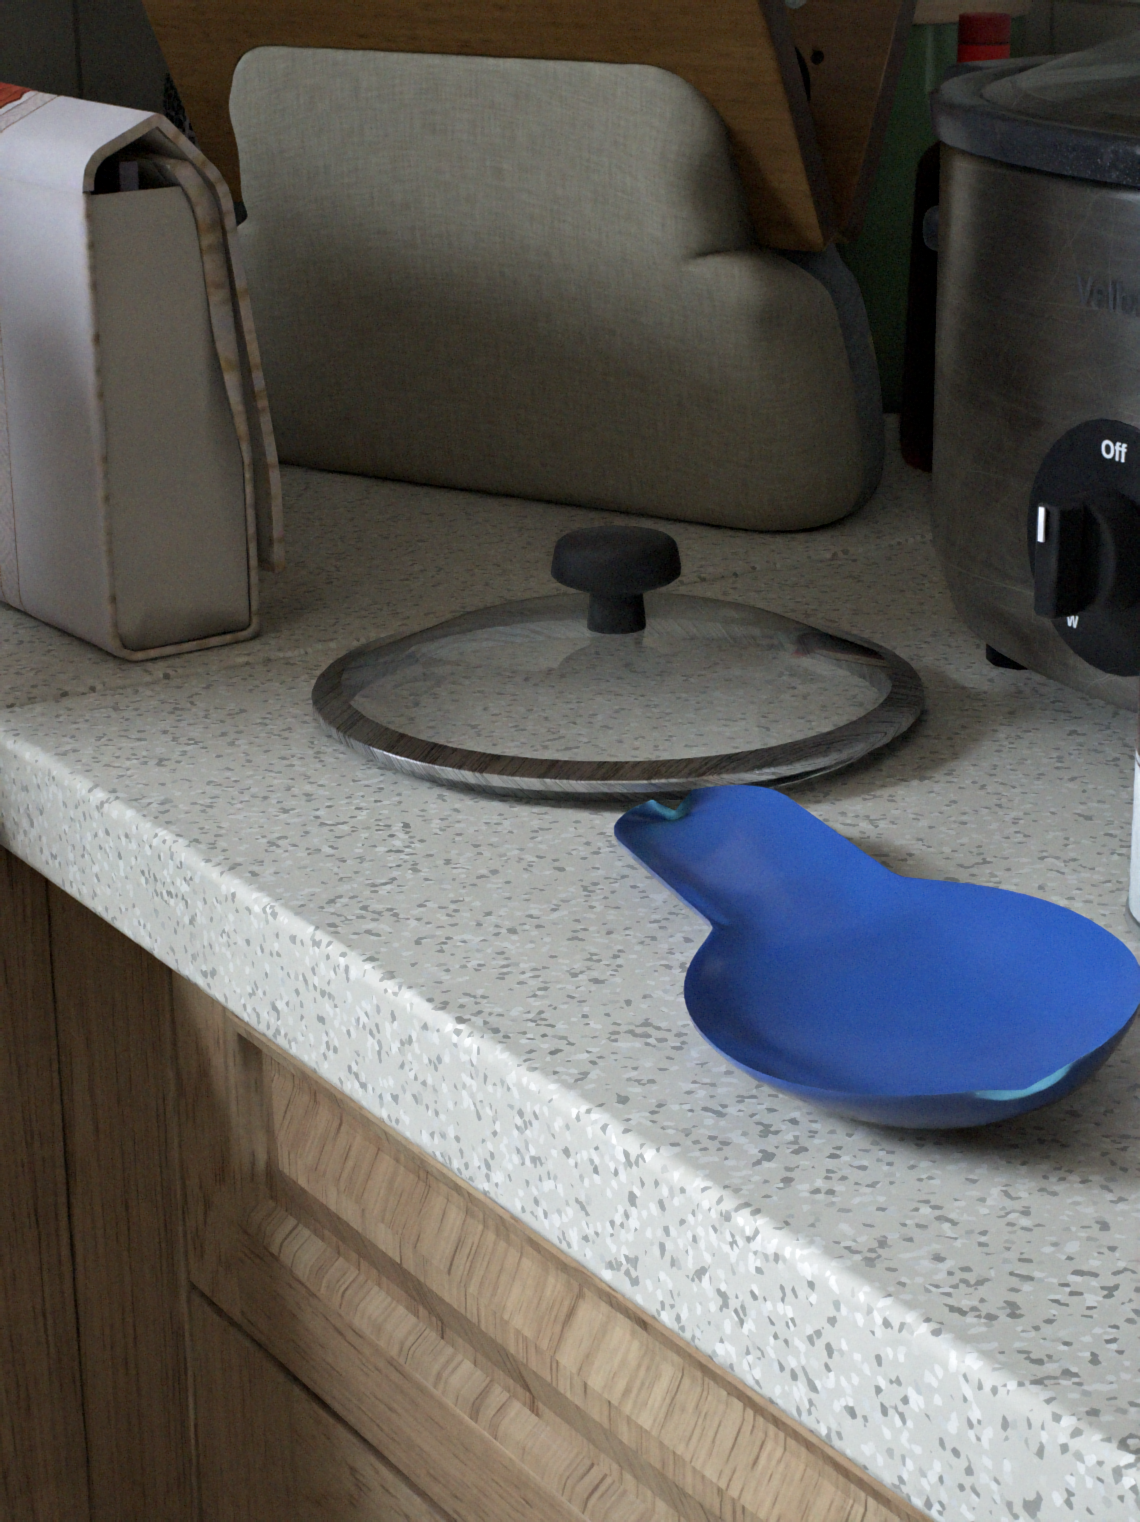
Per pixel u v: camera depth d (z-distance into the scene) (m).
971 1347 0.560
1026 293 0.861
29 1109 1.032
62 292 0.956
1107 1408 0.539
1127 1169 0.629
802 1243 0.600
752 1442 0.713
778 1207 0.614
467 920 0.766
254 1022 0.798
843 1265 0.591
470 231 1.147
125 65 1.586
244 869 0.803
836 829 0.826
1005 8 1.294
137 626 0.982
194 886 0.815
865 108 1.119
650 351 1.120
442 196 1.149
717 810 0.820
